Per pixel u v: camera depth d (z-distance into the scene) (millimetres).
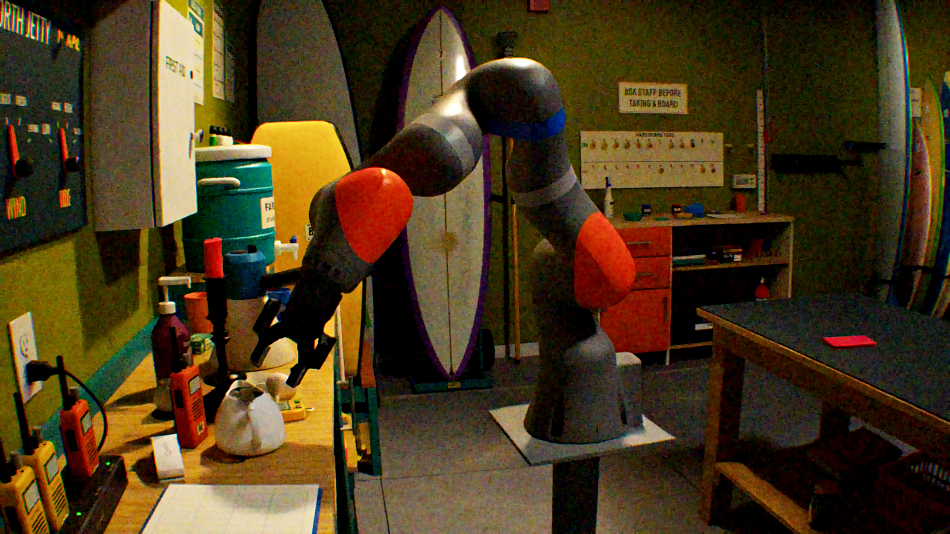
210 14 2602
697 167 4826
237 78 3394
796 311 2288
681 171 4807
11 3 835
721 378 2351
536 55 4544
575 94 4622
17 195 900
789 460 2338
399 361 4309
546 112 1315
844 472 2049
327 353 1160
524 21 4501
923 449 1354
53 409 1020
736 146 4877
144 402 1265
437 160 1217
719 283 4952
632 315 4329
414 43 4092
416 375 4333
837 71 4965
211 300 1197
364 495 2806
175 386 1046
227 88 3061
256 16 3833
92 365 1240
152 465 986
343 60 3898
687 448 3148
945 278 4781
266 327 1073
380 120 4425
